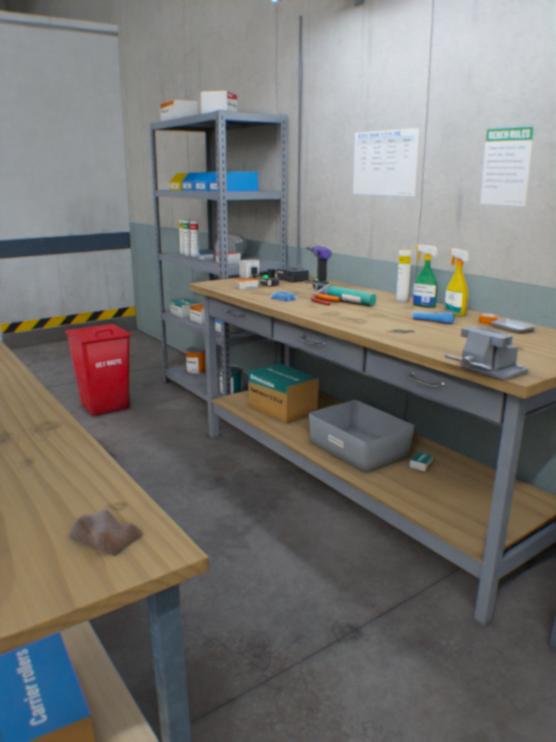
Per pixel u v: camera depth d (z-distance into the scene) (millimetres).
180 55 4181
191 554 944
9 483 1158
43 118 4814
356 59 2814
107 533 948
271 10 3262
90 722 1188
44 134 4853
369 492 2323
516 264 2326
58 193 5048
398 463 2560
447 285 2628
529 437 2420
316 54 3035
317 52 3026
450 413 2749
